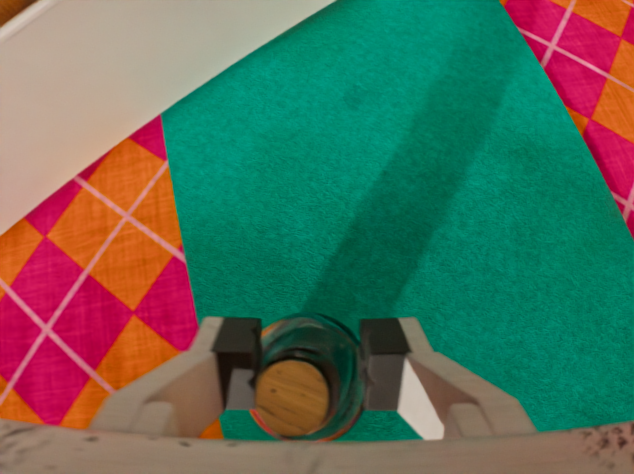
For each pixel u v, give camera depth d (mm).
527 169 187
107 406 63
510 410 62
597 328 163
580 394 156
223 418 167
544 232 178
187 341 181
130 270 193
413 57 211
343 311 176
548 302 169
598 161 188
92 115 172
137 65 163
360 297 177
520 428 58
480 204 184
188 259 189
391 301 175
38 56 124
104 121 182
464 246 179
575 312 166
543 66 207
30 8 106
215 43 186
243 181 198
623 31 210
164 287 189
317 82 211
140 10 137
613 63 204
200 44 179
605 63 205
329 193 192
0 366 185
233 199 196
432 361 77
